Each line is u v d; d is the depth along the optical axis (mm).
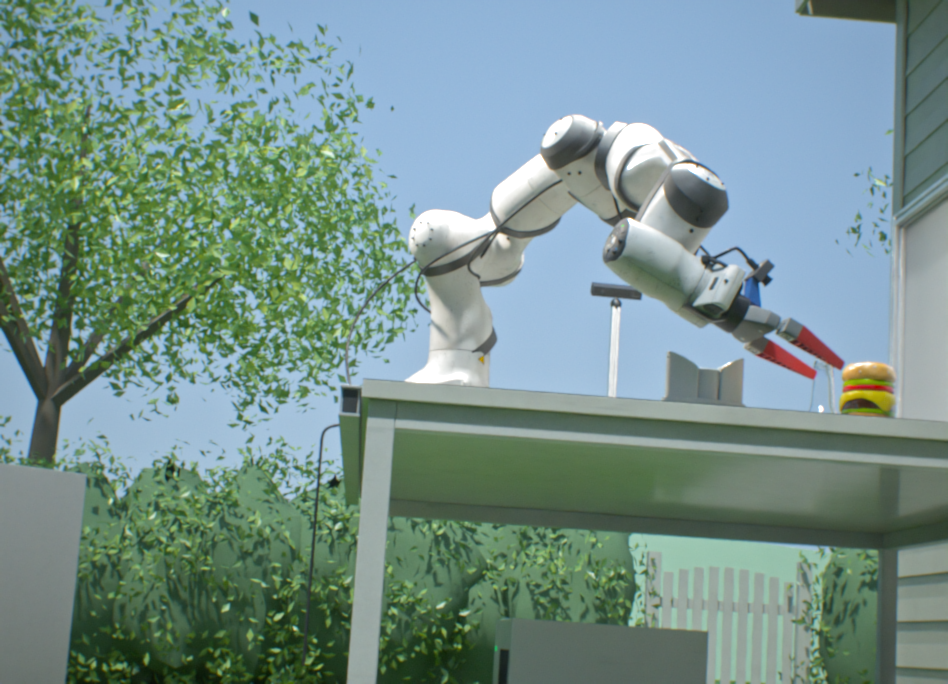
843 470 2786
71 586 4769
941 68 5747
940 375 3849
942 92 5723
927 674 5434
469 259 2902
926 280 3999
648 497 3492
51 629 4713
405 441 2785
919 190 5893
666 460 2810
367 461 2300
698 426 2339
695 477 3045
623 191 2642
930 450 2355
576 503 3748
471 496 3746
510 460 2966
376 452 2302
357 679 2249
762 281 2433
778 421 2338
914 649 5574
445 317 2978
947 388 3795
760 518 3822
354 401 2358
